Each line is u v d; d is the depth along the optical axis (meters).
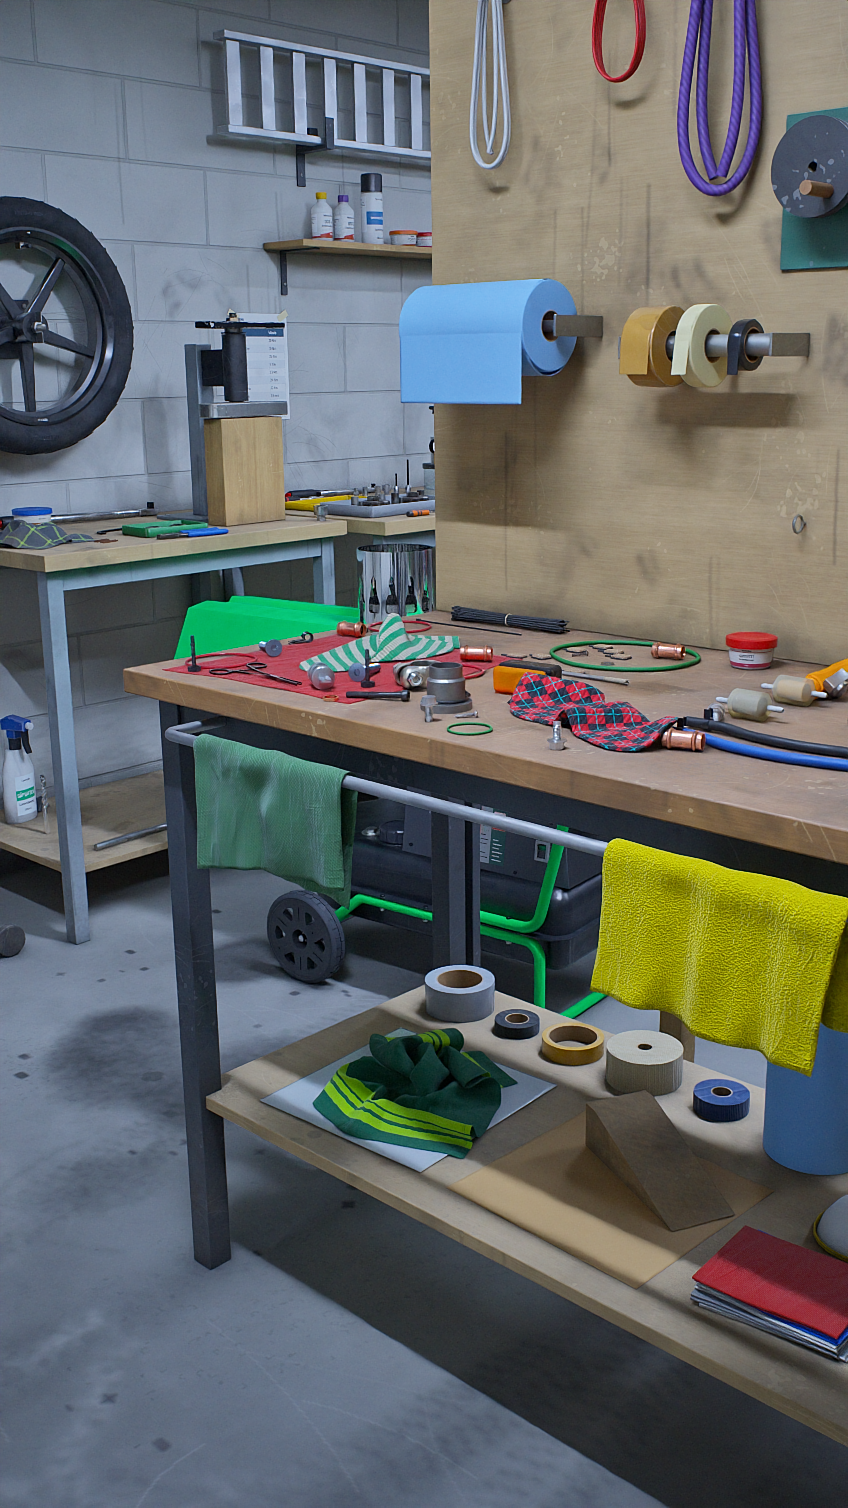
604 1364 1.925
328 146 4.046
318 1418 1.833
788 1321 1.533
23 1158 2.448
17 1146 2.486
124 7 3.661
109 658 3.961
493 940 2.899
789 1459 1.753
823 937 1.186
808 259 1.779
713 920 1.261
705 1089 2.020
